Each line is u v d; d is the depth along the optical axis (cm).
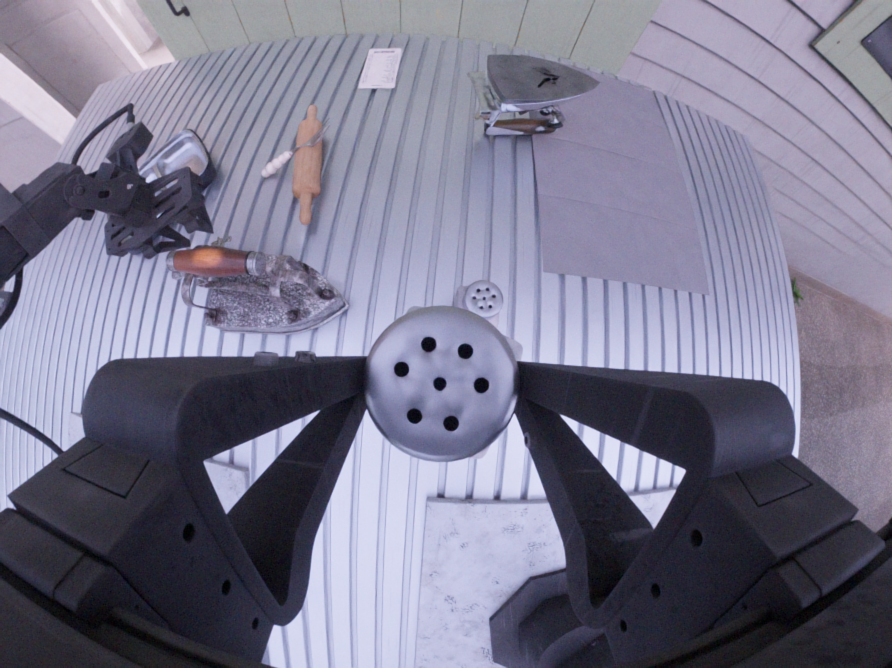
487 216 45.9
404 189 44.2
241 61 47.4
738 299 47.5
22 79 46.5
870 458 145.5
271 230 41.6
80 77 88.6
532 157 47.3
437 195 44.6
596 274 44.6
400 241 42.8
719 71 55.6
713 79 58.7
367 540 36.0
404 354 8.1
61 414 32.7
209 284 34.0
